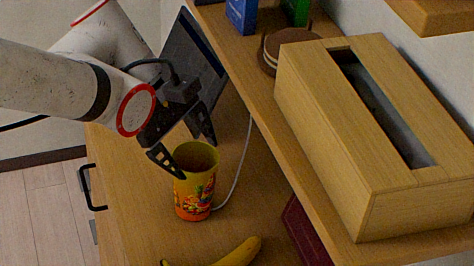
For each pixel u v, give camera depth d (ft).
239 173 4.074
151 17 6.885
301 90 2.462
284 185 3.989
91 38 3.103
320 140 2.370
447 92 2.425
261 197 3.931
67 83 2.531
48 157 7.985
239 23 3.095
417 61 2.575
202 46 4.073
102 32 3.127
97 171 4.613
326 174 2.371
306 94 2.421
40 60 2.408
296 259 3.611
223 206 3.897
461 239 2.226
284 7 3.207
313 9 3.242
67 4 6.561
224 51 3.024
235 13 3.110
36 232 7.341
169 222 3.834
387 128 2.387
